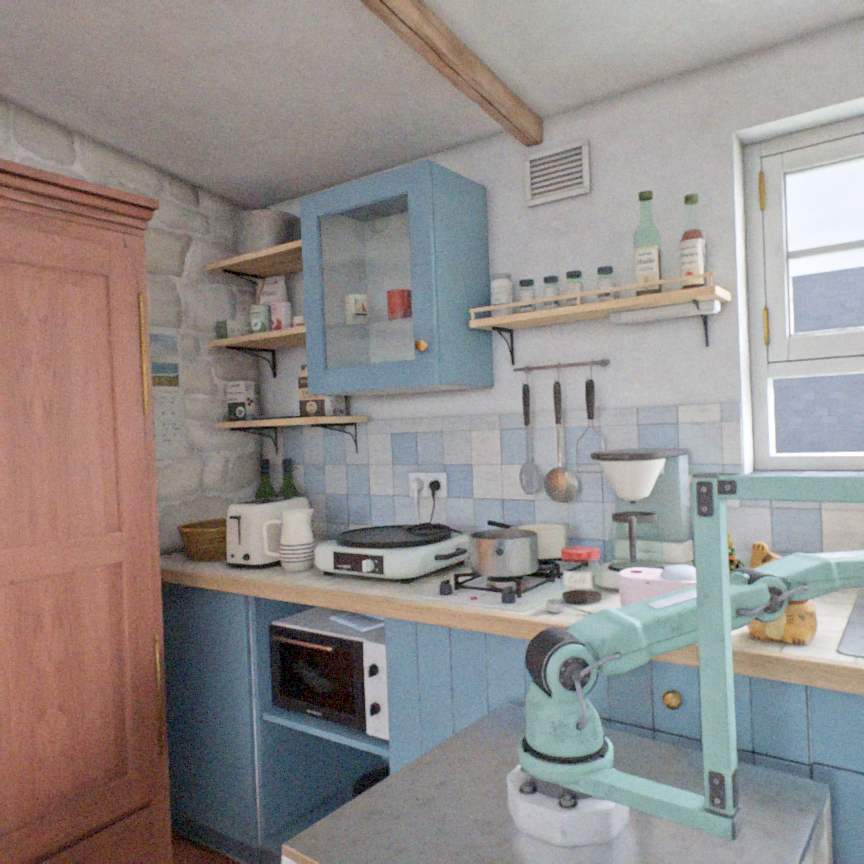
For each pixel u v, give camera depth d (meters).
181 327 2.526
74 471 1.712
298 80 1.912
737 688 1.253
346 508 2.552
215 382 2.639
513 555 1.644
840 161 1.742
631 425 1.930
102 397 1.777
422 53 1.670
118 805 1.781
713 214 1.800
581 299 1.919
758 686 1.233
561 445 2.053
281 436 2.737
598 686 1.404
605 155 1.959
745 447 1.788
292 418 2.342
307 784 2.178
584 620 1.080
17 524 1.604
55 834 1.655
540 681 1.006
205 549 2.253
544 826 0.968
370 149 2.274
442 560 1.899
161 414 2.449
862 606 1.438
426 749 1.659
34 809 1.622
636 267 1.800
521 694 1.506
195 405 2.564
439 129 2.137
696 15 1.613
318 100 2.005
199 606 2.144
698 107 1.813
